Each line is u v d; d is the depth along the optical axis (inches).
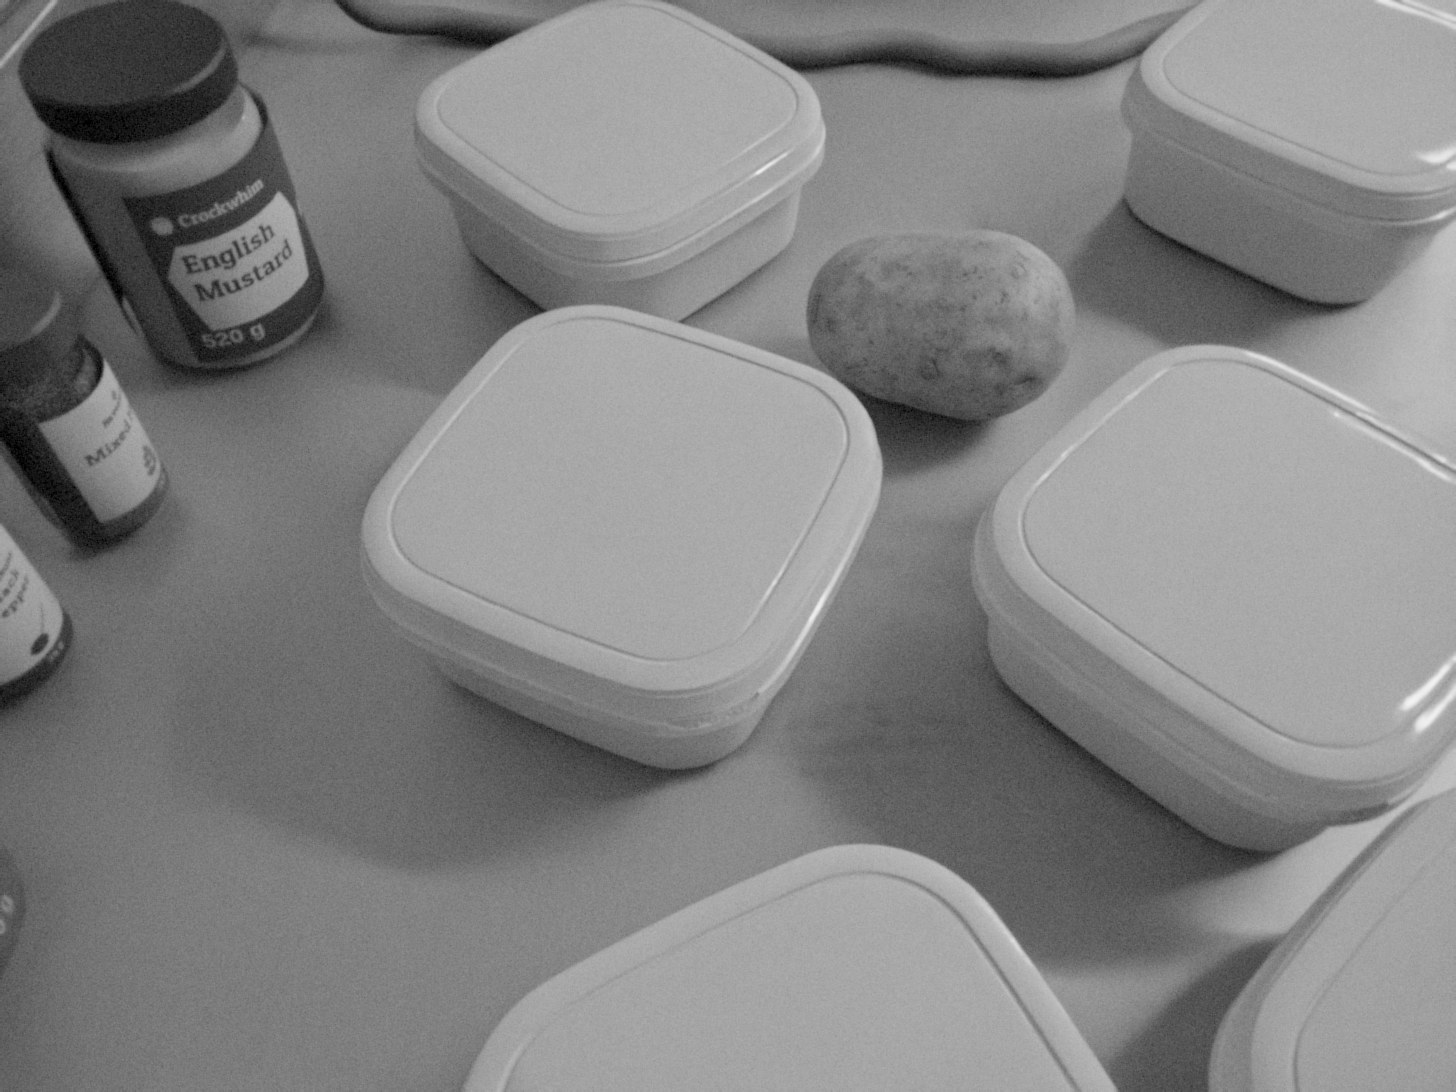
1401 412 20.33
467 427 16.53
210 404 20.60
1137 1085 14.14
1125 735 15.40
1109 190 23.86
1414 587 14.83
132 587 18.37
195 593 18.30
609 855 15.81
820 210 23.56
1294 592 14.75
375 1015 14.65
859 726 16.91
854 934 12.37
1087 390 20.68
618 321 17.79
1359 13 22.32
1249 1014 12.10
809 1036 11.75
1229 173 20.63
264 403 20.61
